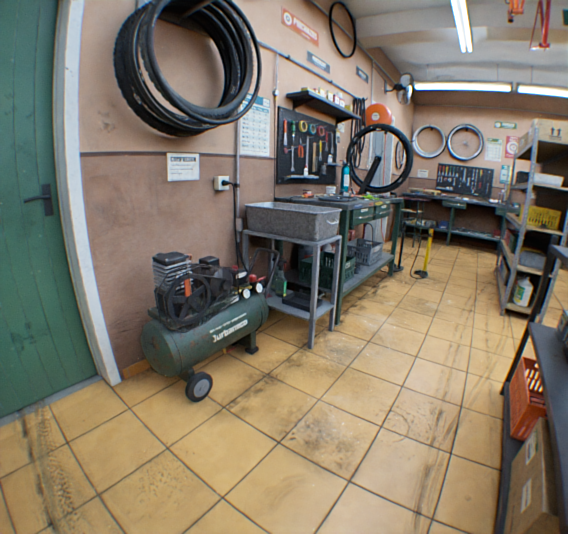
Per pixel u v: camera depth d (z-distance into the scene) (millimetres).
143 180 1307
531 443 727
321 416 1278
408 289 2850
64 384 1258
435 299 2614
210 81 1459
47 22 799
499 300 2476
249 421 1234
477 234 4595
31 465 807
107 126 1084
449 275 3316
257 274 2222
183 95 1351
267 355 1748
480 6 1871
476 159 4686
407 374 1573
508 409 1107
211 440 1111
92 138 1045
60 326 1216
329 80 2399
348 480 948
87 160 1055
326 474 975
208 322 1379
